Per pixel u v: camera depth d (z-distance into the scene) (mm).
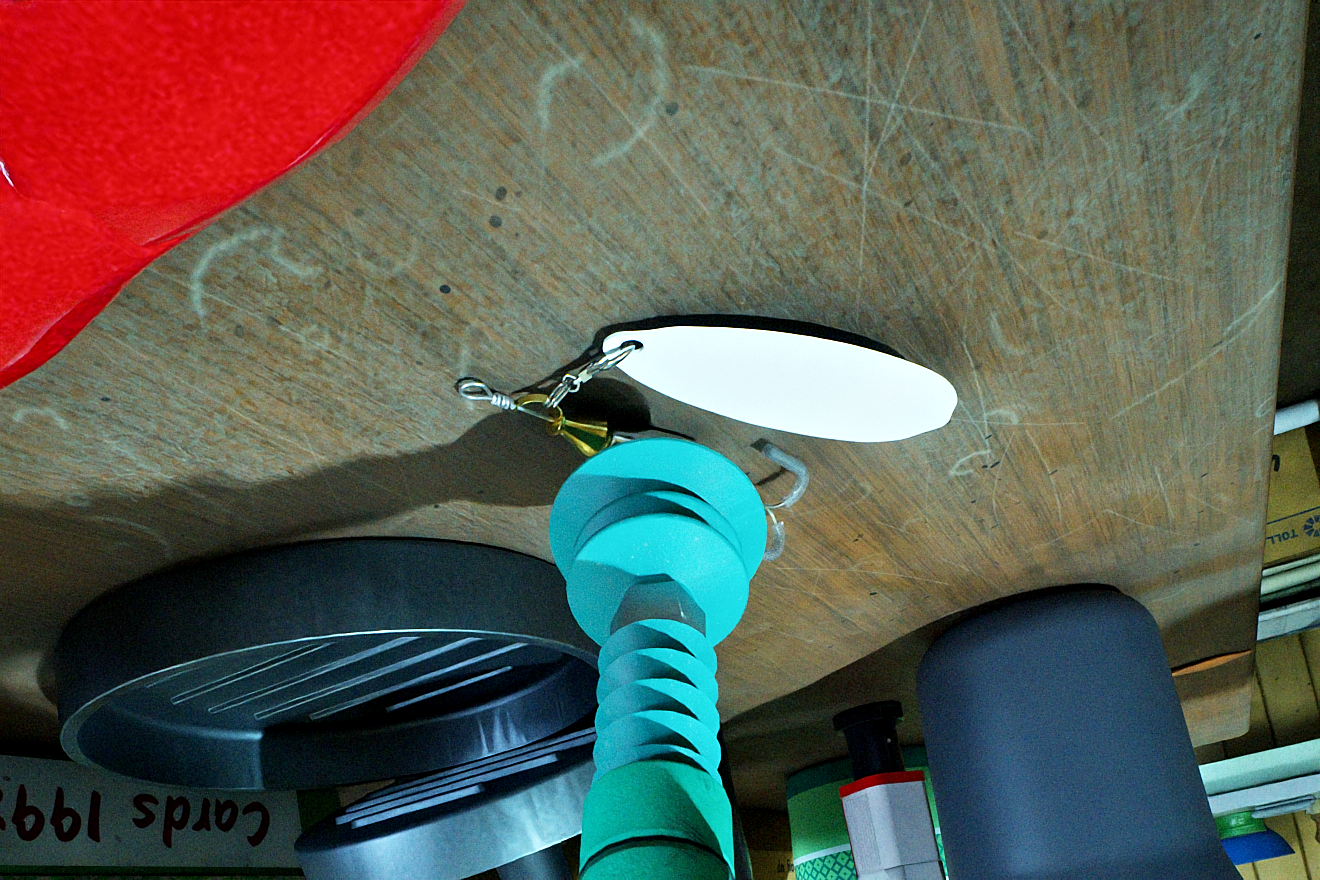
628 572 152
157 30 89
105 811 302
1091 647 305
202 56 92
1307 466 2105
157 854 313
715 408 174
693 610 151
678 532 149
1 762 280
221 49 91
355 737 318
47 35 88
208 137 100
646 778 124
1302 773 1947
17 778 283
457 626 209
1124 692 304
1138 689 305
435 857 257
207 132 99
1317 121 1306
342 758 317
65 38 89
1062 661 305
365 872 265
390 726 320
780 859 659
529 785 255
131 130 97
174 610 202
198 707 277
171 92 94
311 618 200
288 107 98
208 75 93
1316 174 1405
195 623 201
